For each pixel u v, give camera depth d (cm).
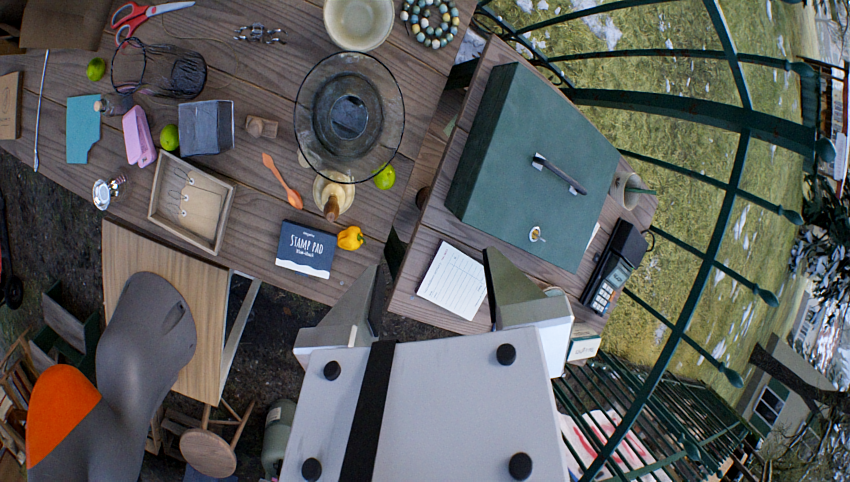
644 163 185.2
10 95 21.2
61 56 28.5
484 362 8.7
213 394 68.3
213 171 49.1
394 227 98.7
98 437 25.5
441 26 51.1
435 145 93.8
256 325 149.9
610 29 147.7
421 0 48.4
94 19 27.9
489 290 13.3
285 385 165.9
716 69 183.2
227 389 156.2
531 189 50.7
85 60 32.1
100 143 39.0
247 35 43.7
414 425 7.8
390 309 61.4
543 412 7.2
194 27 39.9
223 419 162.3
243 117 48.2
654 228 80.0
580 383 157.8
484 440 7.1
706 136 197.5
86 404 25.7
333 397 8.9
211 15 40.3
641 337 246.5
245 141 49.6
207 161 48.4
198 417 157.0
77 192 39.2
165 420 140.6
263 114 49.1
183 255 56.2
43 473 12.6
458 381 8.5
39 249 91.2
